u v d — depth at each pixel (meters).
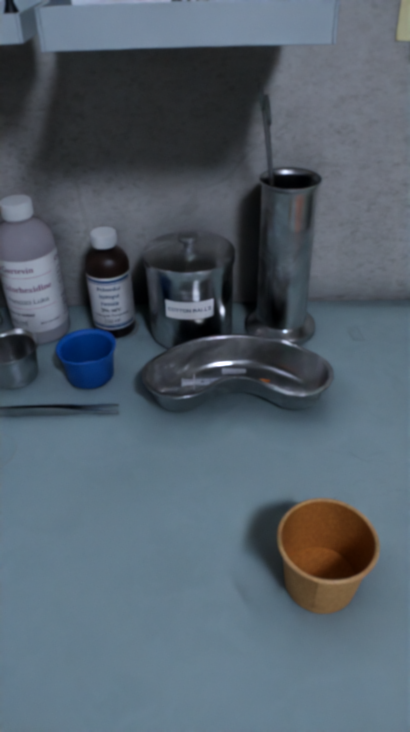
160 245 0.672
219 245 0.669
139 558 0.480
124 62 0.606
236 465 0.558
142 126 0.647
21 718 0.383
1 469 0.560
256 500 0.524
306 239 0.637
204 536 0.496
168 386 0.648
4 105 0.632
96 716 0.384
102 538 0.496
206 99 0.629
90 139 0.655
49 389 0.652
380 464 0.554
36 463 0.566
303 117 0.640
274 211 0.617
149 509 0.519
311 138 0.654
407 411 0.610
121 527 0.505
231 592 0.454
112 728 0.378
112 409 0.624
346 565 0.462
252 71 0.611
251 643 0.422
